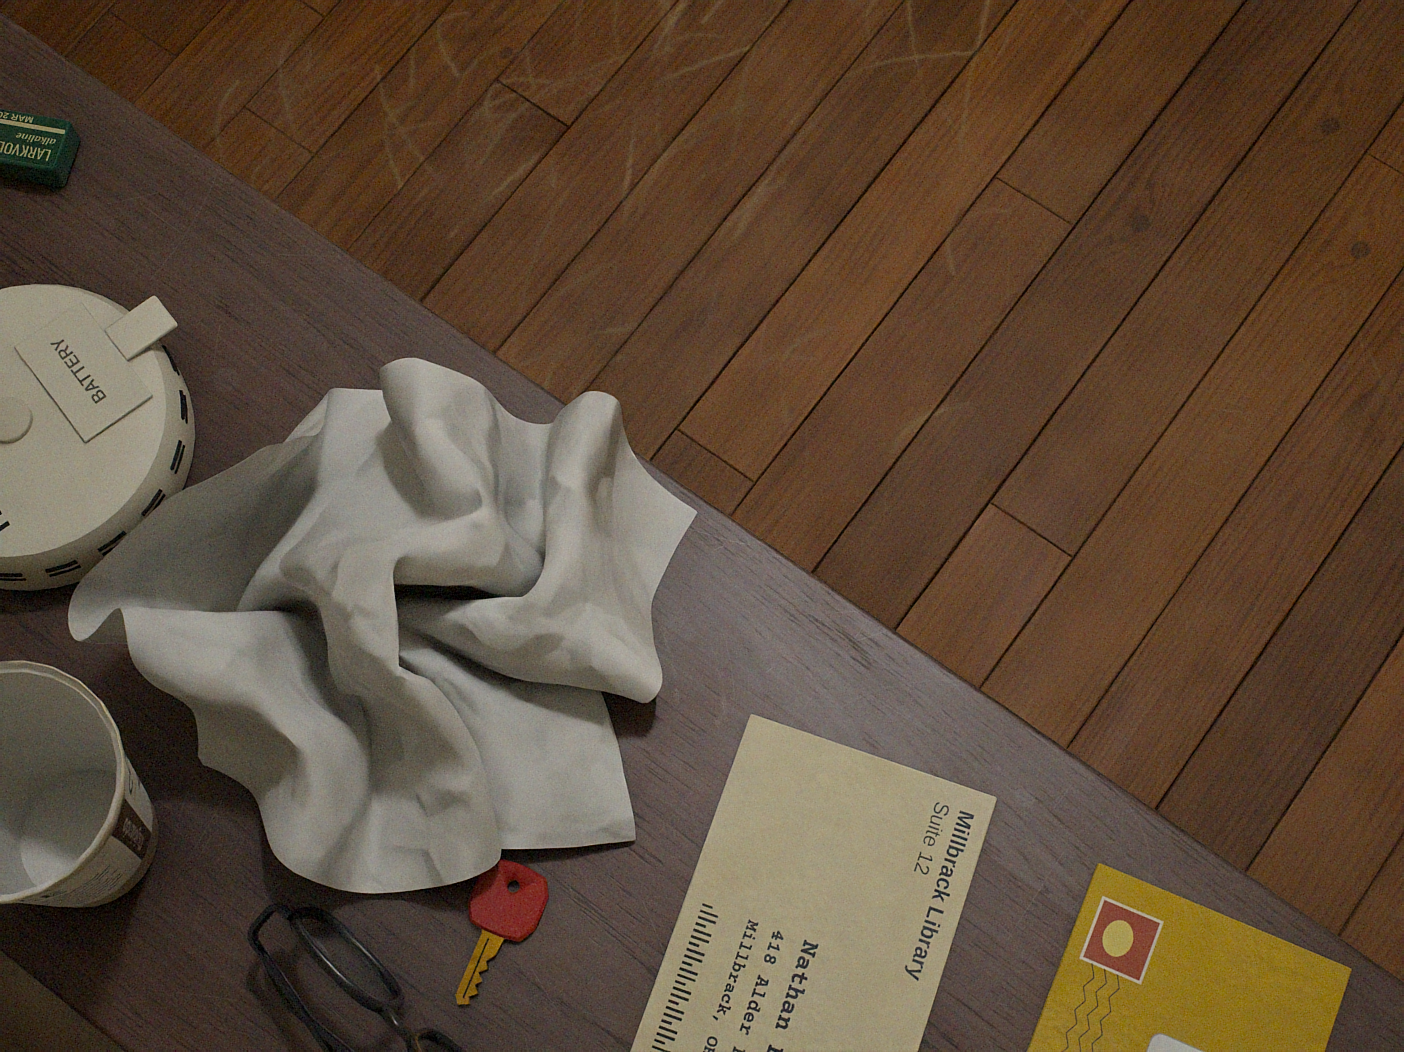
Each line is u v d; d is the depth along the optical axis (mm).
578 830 833
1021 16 1886
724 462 1756
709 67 1876
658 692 862
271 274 928
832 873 834
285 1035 820
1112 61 1869
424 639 840
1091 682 1683
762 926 828
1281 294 1791
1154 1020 813
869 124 1854
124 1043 820
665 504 884
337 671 820
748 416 1765
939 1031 815
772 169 1841
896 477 1744
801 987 820
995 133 1848
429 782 825
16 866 832
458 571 798
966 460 1748
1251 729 1667
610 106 1865
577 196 1836
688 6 1897
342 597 788
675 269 1811
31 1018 1108
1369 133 1840
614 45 1885
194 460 900
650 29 1890
